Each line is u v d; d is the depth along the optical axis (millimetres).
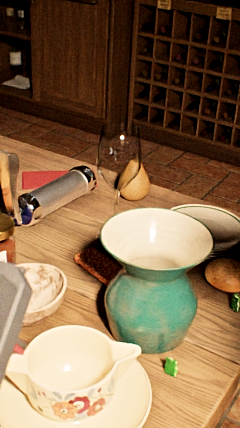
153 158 3214
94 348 761
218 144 3174
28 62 4037
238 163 3167
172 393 772
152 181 2974
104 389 682
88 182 1187
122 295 804
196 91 3117
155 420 732
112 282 835
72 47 3234
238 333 880
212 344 857
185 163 3181
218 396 772
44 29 3283
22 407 727
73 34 3195
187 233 838
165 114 3273
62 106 3440
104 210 1177
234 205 2802
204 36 3002
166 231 852
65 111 3471
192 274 1004
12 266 509
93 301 927
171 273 746
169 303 791
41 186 1131
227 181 3020
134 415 720
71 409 673
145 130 3395
